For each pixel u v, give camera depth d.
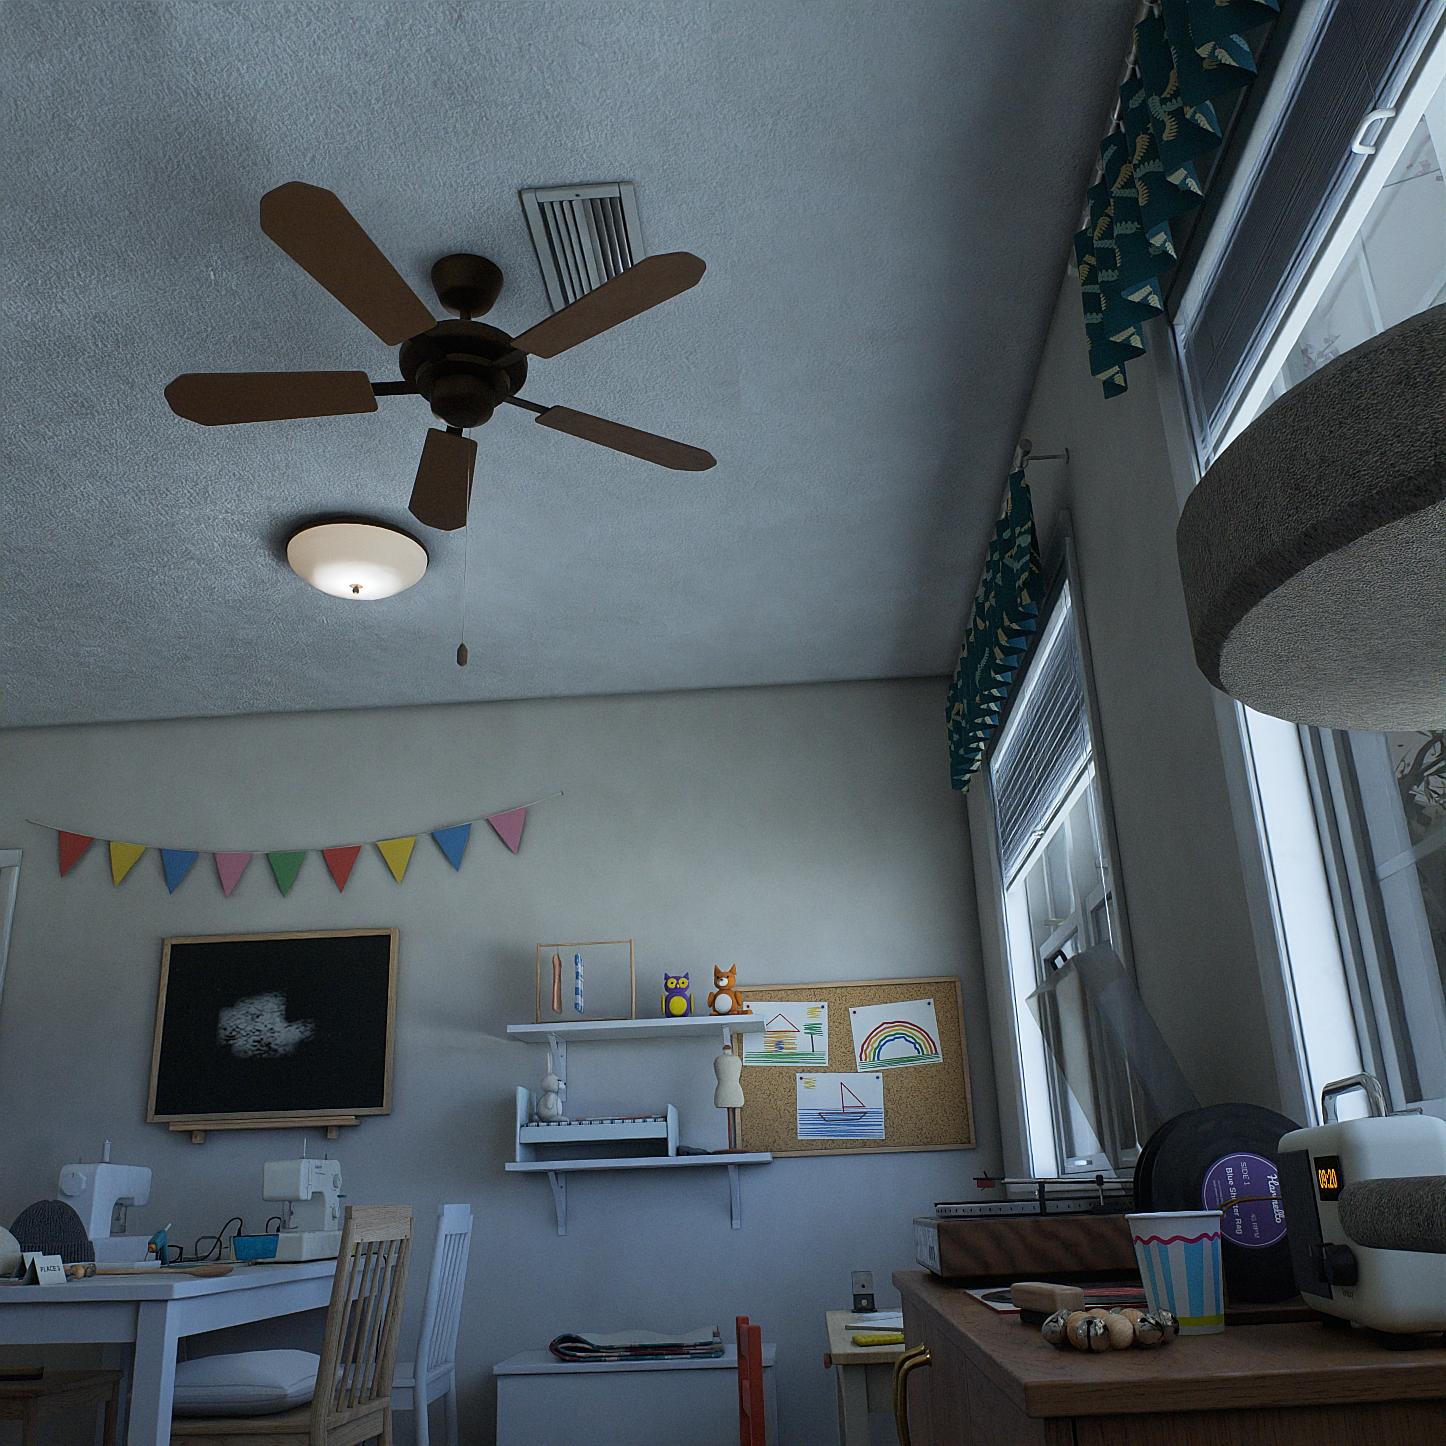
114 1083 4.303
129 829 4.602
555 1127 3.916
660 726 4.618
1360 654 0.653
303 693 4.554
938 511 3.511
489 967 4.363
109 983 4.418
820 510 3.483
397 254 2.489
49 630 3.994
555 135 2.226
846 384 2.947
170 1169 4.199
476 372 2.428
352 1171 4.165
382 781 4.608
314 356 2.775
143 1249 3.756
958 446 3.209
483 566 3.712
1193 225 1.810
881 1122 4.115
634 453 2.728
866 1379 2.490
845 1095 4.149
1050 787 3.095
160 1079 4.280
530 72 2.098
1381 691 0.704
